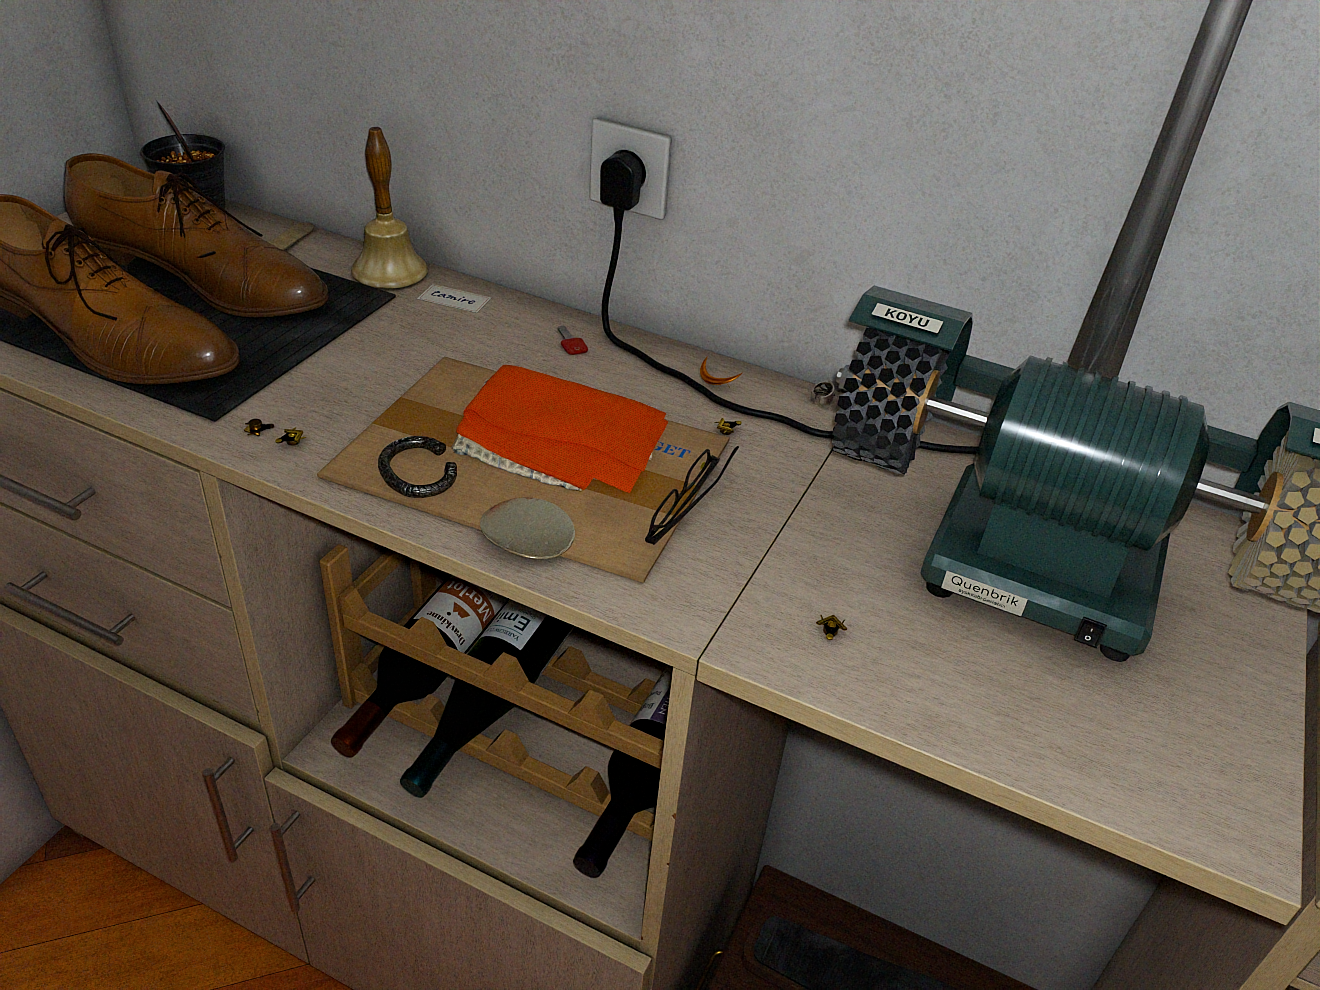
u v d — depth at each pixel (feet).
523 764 3.842
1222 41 2.464
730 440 3.307
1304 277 2.774
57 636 4.105
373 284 3.855
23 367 3.340
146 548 3.488
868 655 2.651
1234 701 2.619
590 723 3.503
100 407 3.210
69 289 3.283
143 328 3.273
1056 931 4.530
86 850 5.259
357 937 4.289
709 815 3.491
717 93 3.203
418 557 2.871
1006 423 2.558
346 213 4.112
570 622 2.737
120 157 4.380
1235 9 2.419
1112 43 2.681
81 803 4.863
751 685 2.564
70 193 3.702
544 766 3.841
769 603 2.768
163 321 3.293
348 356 3.518
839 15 2.931
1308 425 2.386
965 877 4.600
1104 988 4.369
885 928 4.303
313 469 3.056
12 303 3.473
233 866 4.463
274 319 3.637
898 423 2.641
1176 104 2.567
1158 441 2.462
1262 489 2.608
